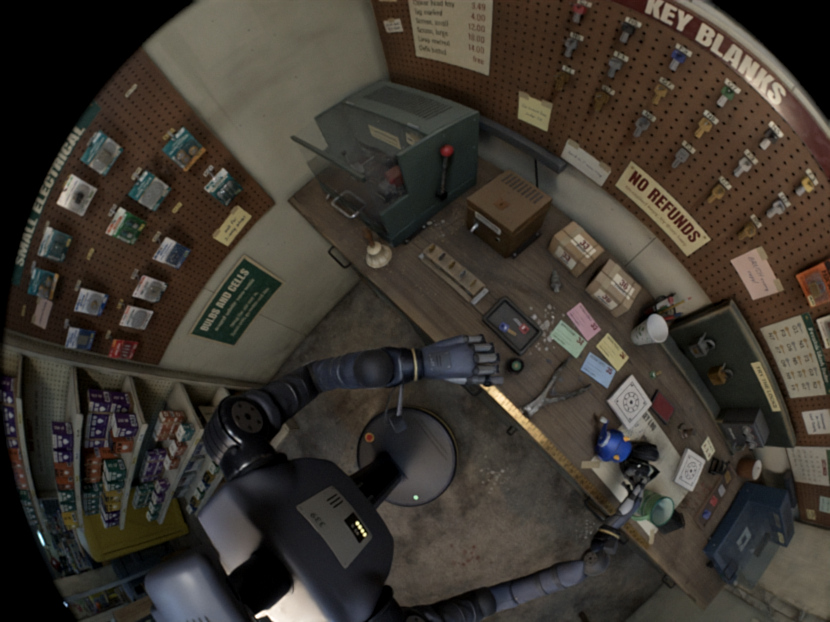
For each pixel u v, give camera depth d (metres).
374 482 1.034
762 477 0.638
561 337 0.749
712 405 0.682
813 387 0.281
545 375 0.741
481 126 0.651
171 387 0.921
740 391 0.548
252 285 1.057
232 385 1.321
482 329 0.763
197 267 0.723
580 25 0.188
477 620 0.473
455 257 0.792
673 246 0.531
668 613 1.103
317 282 1.450
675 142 0.307
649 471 0.629
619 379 0.730
